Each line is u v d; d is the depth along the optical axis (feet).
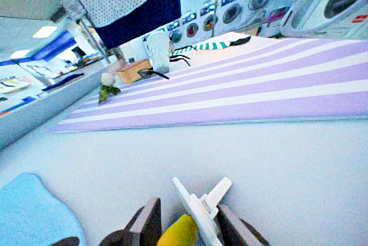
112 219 0.257
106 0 1.101
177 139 0.373
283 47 0.614
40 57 22.531
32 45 17.184
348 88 0.317
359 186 0.192
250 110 0.357
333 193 0.192
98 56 7.624
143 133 0.457
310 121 0.287
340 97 0.303
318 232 0.171
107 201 0.291
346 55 0.408
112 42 1.630
